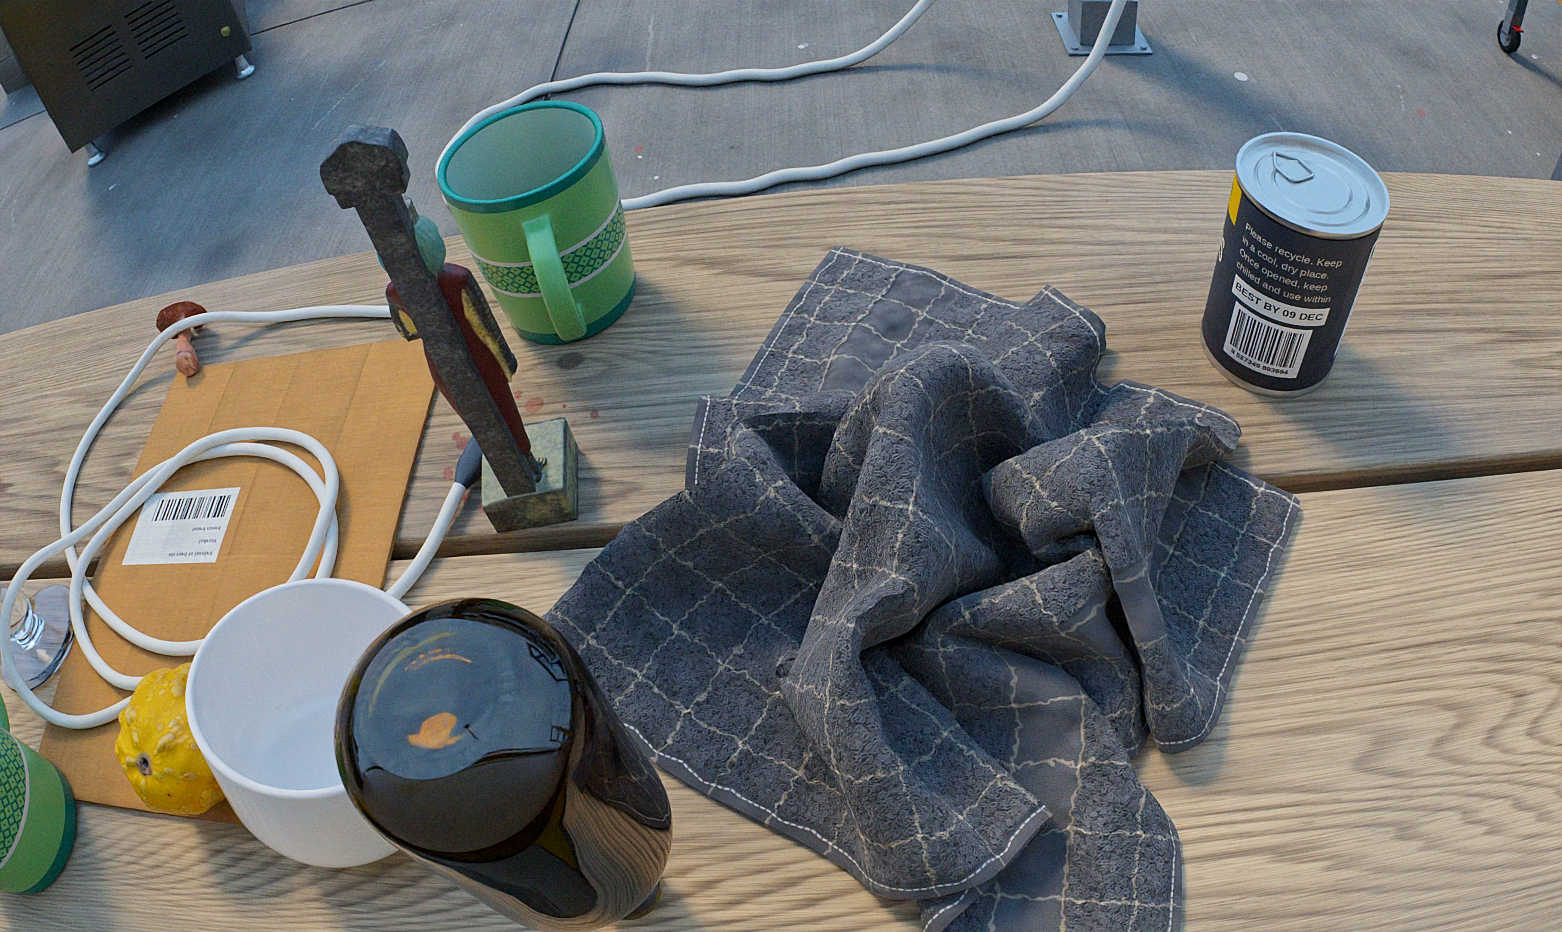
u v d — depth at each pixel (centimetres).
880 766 34.6
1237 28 184.8
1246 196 42.1
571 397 53.9
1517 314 50.4
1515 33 171.6
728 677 42.9
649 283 58.4
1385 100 167.5
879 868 35.7
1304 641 41.0
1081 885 35.5
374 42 221.8
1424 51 178.2
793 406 44.2
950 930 35.6
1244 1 191.7
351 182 32.1
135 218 193.4
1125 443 38.5
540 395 54.3
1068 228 57.5
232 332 61.6
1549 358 48.2
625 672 42.7
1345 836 35.7
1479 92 168.7
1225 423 46.4
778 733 41.3
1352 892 34.3
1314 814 36.5
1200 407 47.4
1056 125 167.7
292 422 55.1
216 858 40.2
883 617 36.5
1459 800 35.5
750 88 183.7
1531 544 41.8
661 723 41.8
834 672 35.5
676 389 53.4
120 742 37.4
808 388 51.6
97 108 204.2
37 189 215.9
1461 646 39.5
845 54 187.7
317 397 56.0
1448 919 32.7
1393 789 36.4
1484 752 36.5
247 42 217.3
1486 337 49.6
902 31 179.7
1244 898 35.0
